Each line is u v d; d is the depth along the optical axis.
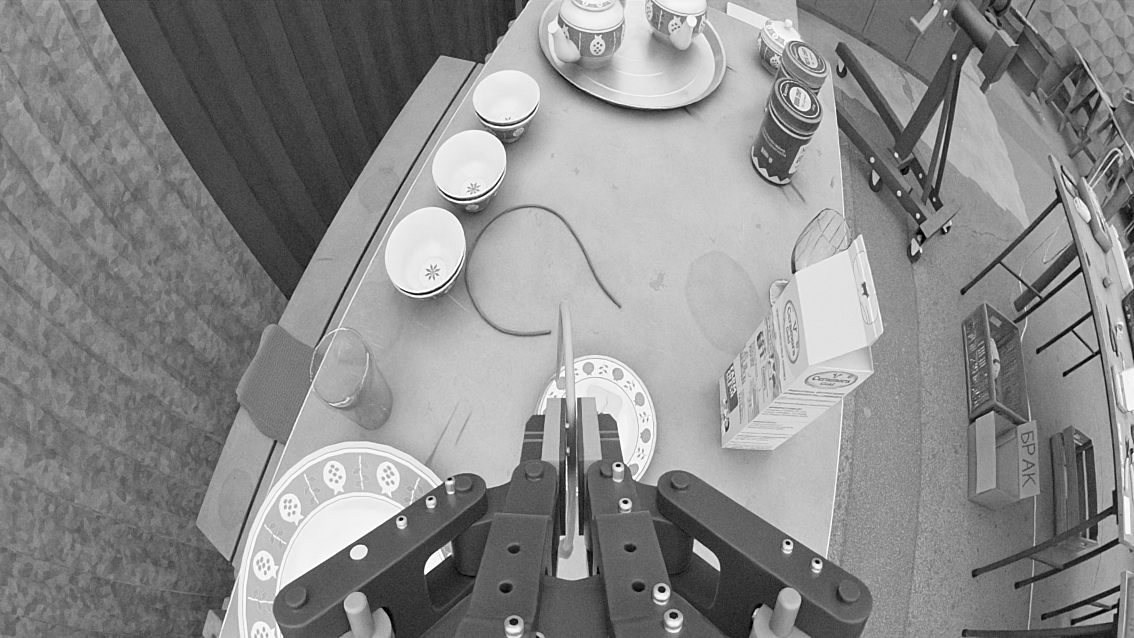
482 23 1.667
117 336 0.544
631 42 0.782
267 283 0.971
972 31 0.958
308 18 0.818
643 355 0.540
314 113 0.951
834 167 0.677
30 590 0.320
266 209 0.906
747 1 1.168
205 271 0.746
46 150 0.321
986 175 1.789
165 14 0.482
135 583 0.615
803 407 0.376
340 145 1.110
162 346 0.677
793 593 0.071
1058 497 1.011
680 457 0.492
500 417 0.511
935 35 1.806
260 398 0.835
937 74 1.202
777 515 0.463
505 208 0.625
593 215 0.620
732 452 0.493
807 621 0.069
